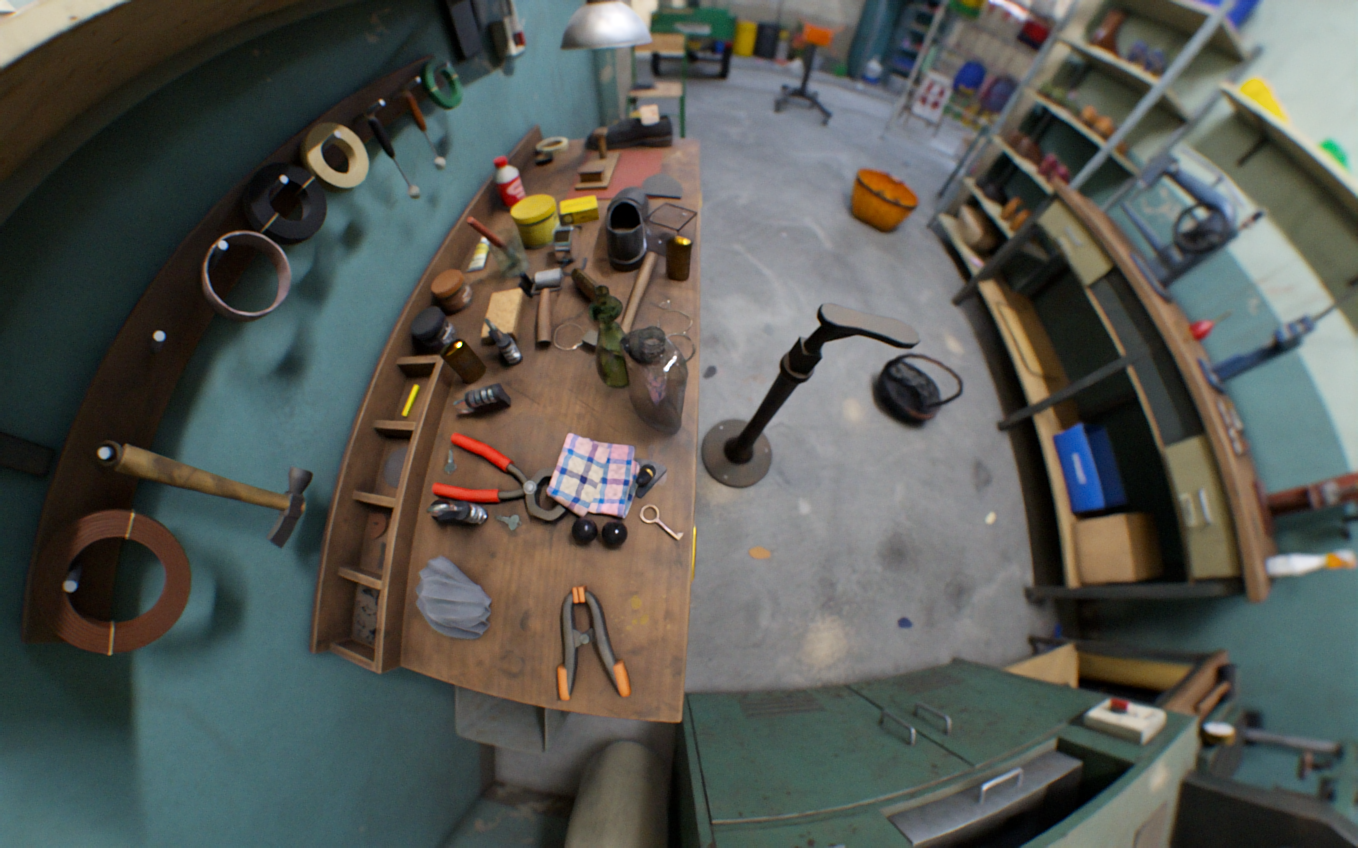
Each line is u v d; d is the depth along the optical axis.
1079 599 0.850
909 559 0.981
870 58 3.365
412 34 0.261
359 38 0.189
